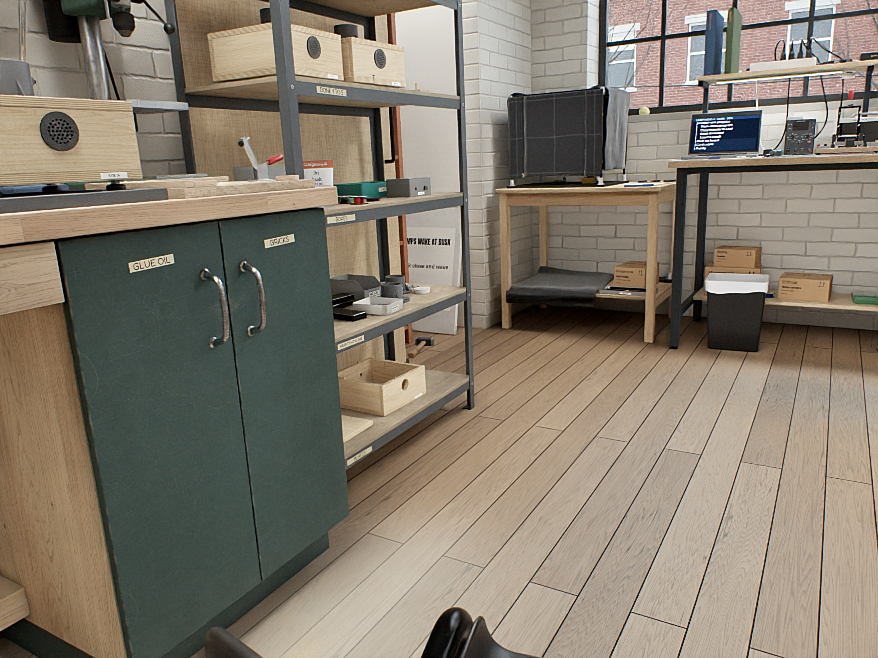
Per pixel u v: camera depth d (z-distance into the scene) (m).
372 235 2.669
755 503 1.815
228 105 1.929
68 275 0.981
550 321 3.907
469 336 2.521
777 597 1.433
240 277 1.268
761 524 1.713
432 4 2.288
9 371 1.119
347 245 2.536
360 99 1.838
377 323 2.001
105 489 1.062
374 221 2.672
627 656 1.284
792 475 1.960
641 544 1.648
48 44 1.598
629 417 2.441
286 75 1.585
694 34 3.742
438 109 3.635
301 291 1.419
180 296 1.154
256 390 1.330
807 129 3.090
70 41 1.599
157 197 1.091
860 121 2.987
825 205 3.423
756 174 3.550
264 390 1.349
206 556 1.255
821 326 3.551
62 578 1.193
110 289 1.041
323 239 1.466
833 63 3.175
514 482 1.990
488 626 1.382
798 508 1.781
